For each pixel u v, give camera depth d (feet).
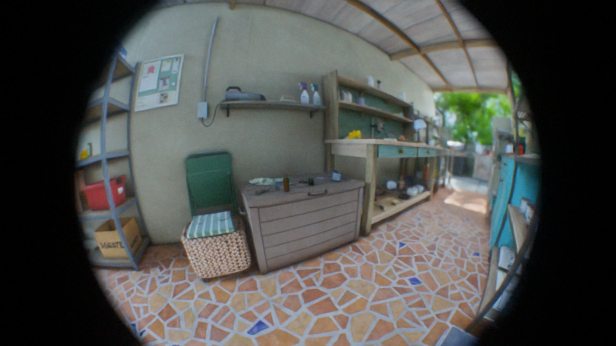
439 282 2.386
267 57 4.338
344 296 2.628
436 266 2.897
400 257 3.565
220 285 2.740
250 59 4.103
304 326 1.996
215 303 2.241
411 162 9.646
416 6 2.617
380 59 6.777
